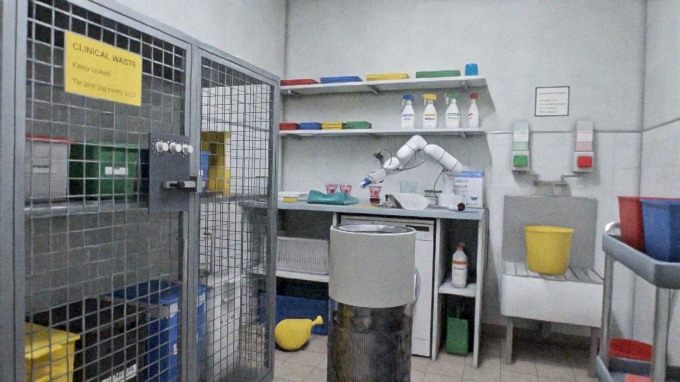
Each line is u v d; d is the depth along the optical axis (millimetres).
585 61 2758
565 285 2391
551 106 2833
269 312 2231
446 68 3074
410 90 3169
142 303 1781
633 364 1200
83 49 1190
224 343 2147
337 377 1134
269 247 2224
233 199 1942
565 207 2797
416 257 2603
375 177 2613
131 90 1353
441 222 2590
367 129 3023
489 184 2980
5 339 1012
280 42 3449
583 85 2765
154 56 1784
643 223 1015
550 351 2735
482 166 2995
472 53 3008
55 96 1712
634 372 1199
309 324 2726
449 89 3069
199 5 2515
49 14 1313
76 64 1172
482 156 2994
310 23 3447
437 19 3090
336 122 3149
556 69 2820
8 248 1013
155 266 2257
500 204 2957
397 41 3197
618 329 2713
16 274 1034
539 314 2441
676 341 2021
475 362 2460
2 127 992
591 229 2745
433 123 2962
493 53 2958
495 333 2978
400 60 3191
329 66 3394
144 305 1778
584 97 2764
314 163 3451
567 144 2802
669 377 1169
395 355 1110
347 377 1112
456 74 2841
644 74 2638
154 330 1767
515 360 2589
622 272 2701
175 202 1541
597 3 2727
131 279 2109
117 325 1475
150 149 1422
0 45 986
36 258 1661
